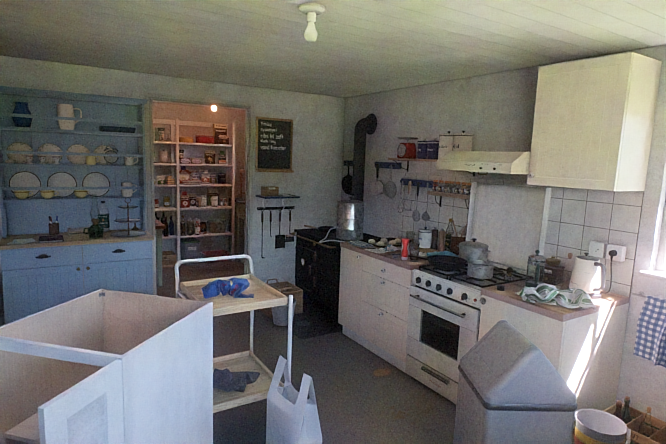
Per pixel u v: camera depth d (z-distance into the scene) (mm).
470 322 2675
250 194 4408
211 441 2146
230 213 6682
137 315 2153
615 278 2589
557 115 2515
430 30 2232
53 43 2810
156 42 2686
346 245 3770
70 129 3420
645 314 2425
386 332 3382
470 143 3322
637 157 2357
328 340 3842
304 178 4717
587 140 2382
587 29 2122
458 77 3446
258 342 3748
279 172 4554
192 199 6302
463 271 2934
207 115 6352
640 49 2435
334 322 4260
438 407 2860
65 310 1975
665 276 2343
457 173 3566
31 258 3157
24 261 3138
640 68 2246
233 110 6541
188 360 1889
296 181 4672
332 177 4900
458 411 2072
